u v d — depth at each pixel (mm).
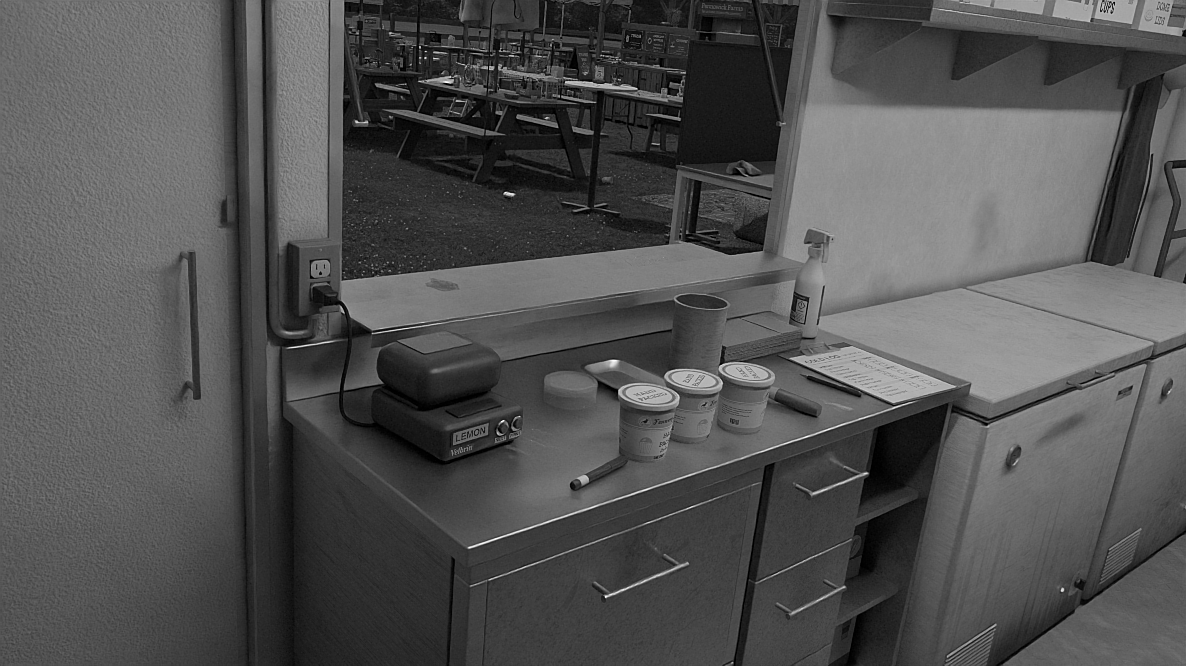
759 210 7597
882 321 2637
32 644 1577
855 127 2541
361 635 1593
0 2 1298
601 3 21015
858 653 2414
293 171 1583
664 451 1587
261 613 1787
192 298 1537
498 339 1942
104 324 1505
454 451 1497
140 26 1416
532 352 2011
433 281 2136
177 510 1673
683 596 1652
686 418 1644
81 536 1578
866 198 2669
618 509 1457
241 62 1497
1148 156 3744
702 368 1961
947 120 2821
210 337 1621
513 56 13902
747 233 7717
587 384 1888
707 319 1928
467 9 9338
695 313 1926
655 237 7547
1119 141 3601
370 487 1472
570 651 1498
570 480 1493
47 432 1497
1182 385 2958
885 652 2352
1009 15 2340
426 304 1803
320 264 1612
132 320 1531
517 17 8412
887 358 2214
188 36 1462
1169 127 3912
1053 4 2563
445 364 1520
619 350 2099
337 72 1580
